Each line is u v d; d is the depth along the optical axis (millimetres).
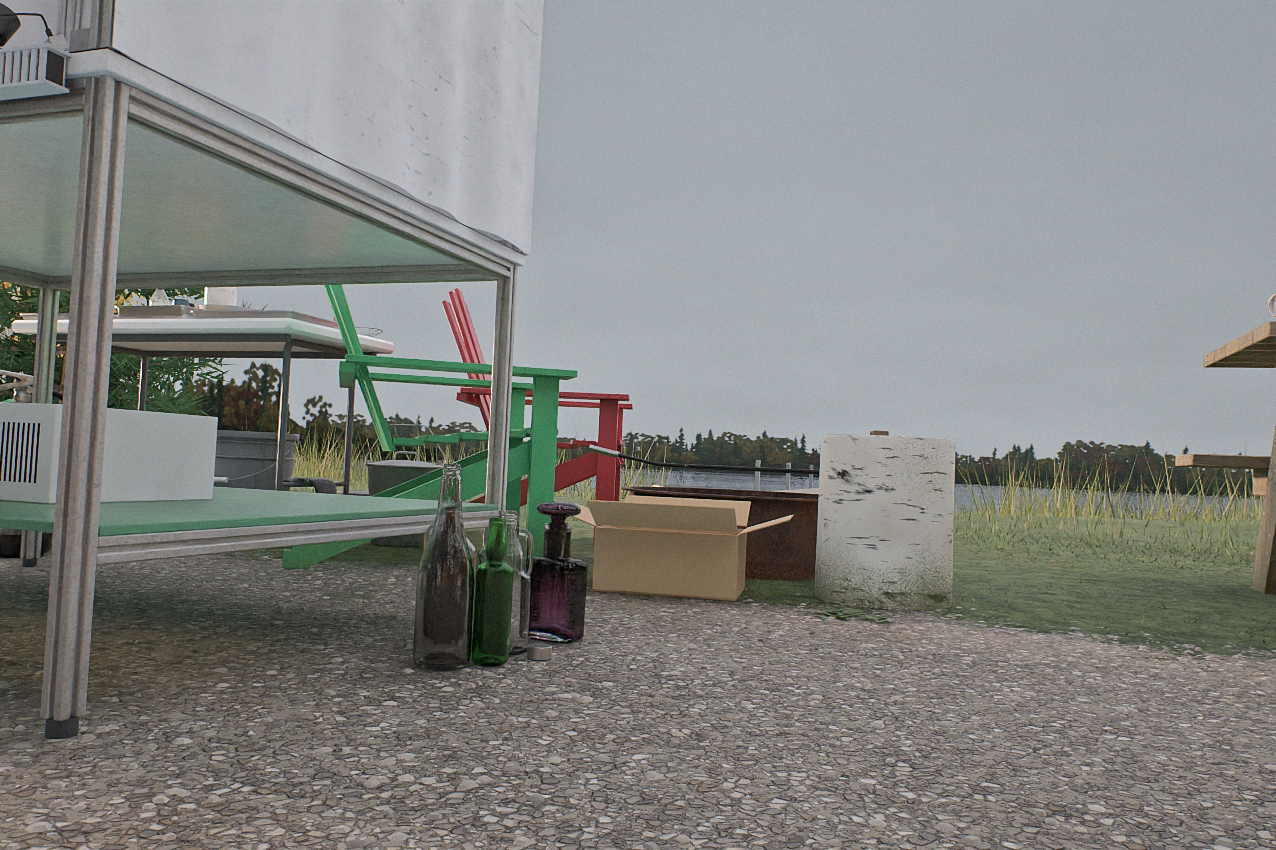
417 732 1128
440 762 1021
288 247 1953
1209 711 1415
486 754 1056
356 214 1536
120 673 1348
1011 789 1017
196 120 1193
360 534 1536
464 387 3610
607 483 3634
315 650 1561
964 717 1314
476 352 3912
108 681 1301
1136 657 1834
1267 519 3079
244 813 855
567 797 933
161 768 963
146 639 1588
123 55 1079
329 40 1410
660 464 3311
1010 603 2554
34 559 2411
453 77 1707
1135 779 1071
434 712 1218
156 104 1135
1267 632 2237
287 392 3224
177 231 1852
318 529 1438
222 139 1243
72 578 1046
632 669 1525
